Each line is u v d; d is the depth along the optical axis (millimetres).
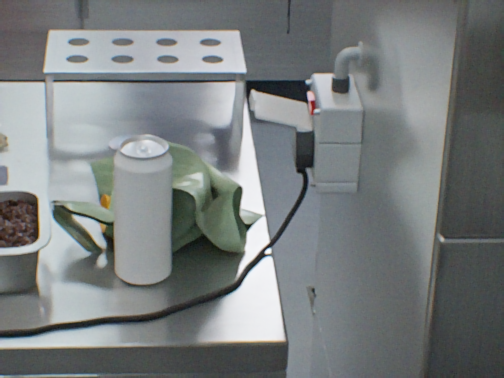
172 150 1681
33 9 3829
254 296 1655
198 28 3890
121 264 1656
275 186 3745
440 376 1317
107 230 1740
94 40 2054
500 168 1221
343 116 1643
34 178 1892
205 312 1622
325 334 1984
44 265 1699
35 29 3856
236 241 1711
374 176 1574
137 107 2097
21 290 1643
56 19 3847
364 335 1648
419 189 1327
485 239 1254
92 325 1591
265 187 3738
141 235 1627
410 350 1374
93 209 1698
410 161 1369
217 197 1683
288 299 3264
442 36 1225
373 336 1586
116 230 1645
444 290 1274
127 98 2124
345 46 1784
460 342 1301
